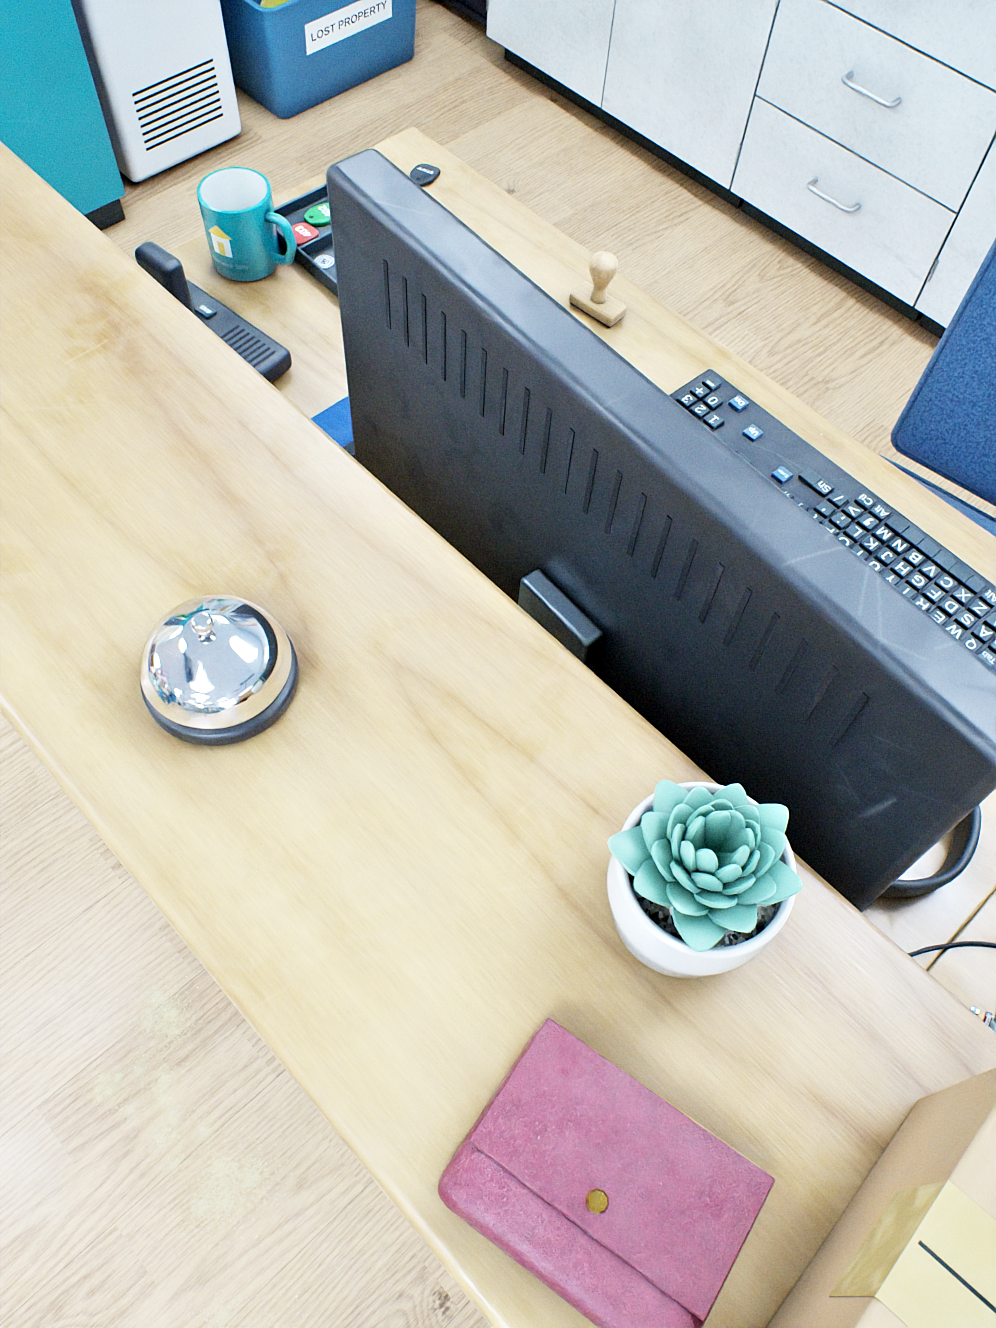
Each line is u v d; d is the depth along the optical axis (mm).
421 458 800
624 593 666
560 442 629
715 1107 489
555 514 681
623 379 591
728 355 1193
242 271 1208
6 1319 1328
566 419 610
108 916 1590
